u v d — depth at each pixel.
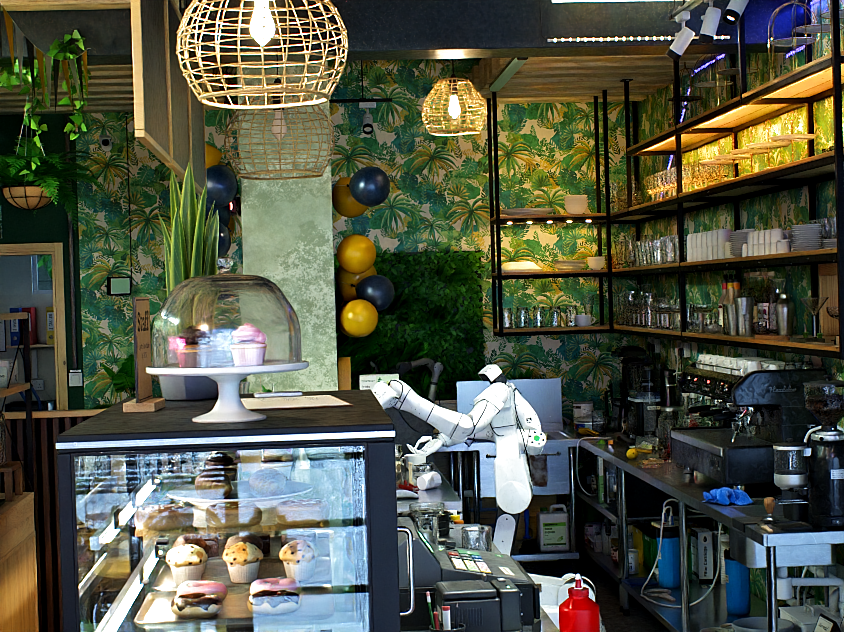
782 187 6.949
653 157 9.672
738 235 6.796
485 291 10.042
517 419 6.868
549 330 9.421
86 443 2.413
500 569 3.941
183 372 2.490
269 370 2.506
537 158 10.055
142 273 9.872
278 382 7.497
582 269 10.088
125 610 2.659
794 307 6.747
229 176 7.406
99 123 9.838
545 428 9.699
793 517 5.695
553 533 9.185
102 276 9.853
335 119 9.952
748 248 6.570
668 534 7.795
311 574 2.839
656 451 7.860
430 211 10.007
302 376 7.506
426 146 9.999
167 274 3.215
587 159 10.080
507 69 8.134
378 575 2.452
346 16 6.491
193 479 3.612
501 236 10.044
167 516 2.507
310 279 7.502
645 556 8.412
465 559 3.996
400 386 6.259
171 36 4.939
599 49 6.653
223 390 2.602
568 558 9.141
